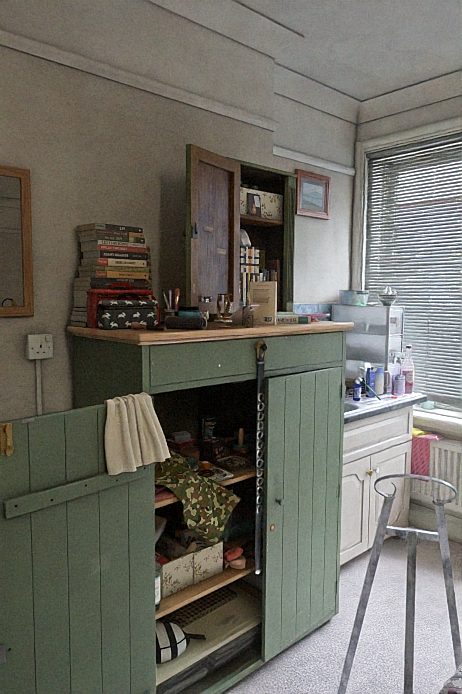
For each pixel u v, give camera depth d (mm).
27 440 1276
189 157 1857
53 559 1350
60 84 1825
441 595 2551
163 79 2108
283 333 1951
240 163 2122
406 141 3217
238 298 2167
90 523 1423
